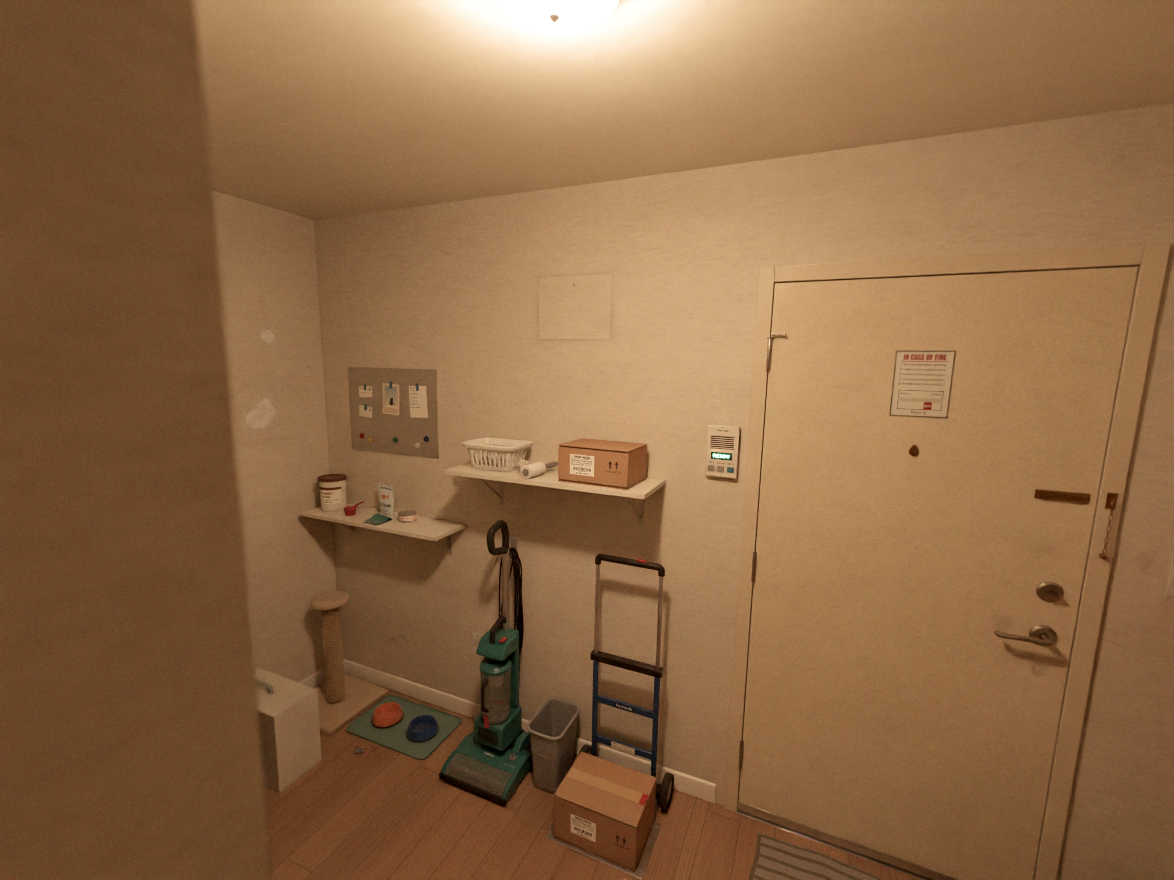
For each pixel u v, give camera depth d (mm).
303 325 2590
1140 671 1521
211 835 373
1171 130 1351
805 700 1916
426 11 1033
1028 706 1637
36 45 263
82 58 279
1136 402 1436
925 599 1713
